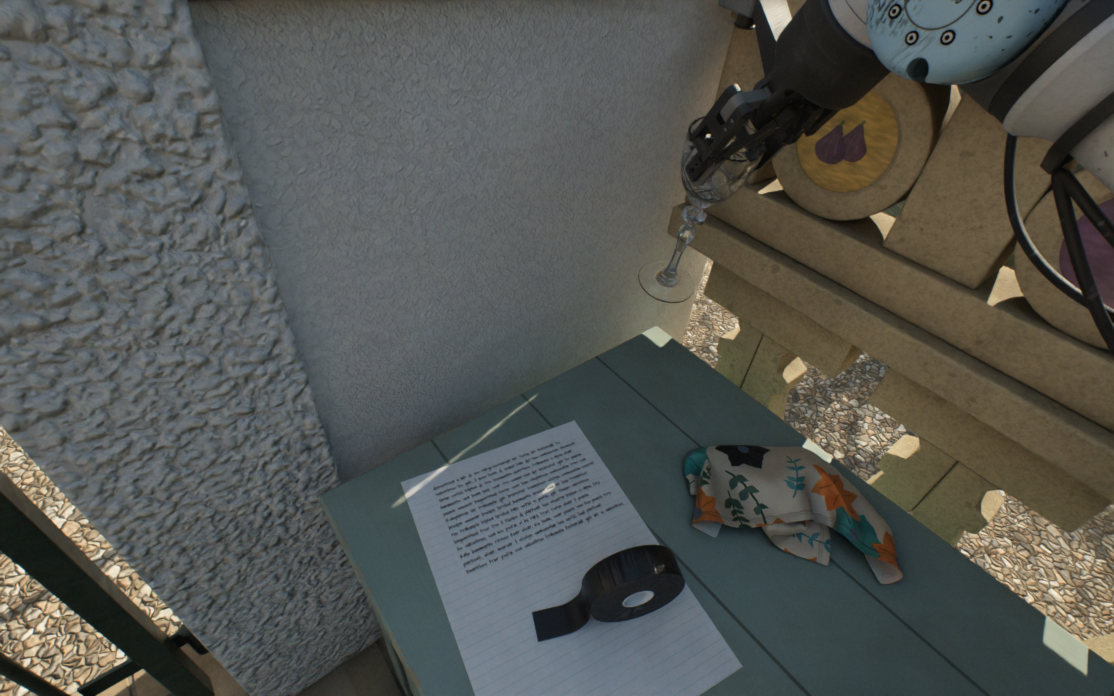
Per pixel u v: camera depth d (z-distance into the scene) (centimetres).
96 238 35.7
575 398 67.6
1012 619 50.6
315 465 60.1
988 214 48.3
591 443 62.4
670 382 71.1
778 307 69.9
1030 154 44.6
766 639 47.5
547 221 63.4
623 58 56.8
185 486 50.9
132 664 69.5
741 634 47.7
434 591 48.4
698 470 60.0
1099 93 17.7
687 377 72.1
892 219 61.8
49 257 34.7
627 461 60.9
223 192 39.0
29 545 48.8
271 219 43.4
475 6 44.1
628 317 87.6
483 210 56.6
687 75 64.5
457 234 56.2
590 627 47.1
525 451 60.8
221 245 40.9
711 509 54.8
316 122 41.6
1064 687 46.5
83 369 39.7
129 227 36.6
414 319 59.0
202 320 43.2
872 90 52.2
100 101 32.1
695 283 95.7
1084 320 45.7
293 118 40.3
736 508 56.5
